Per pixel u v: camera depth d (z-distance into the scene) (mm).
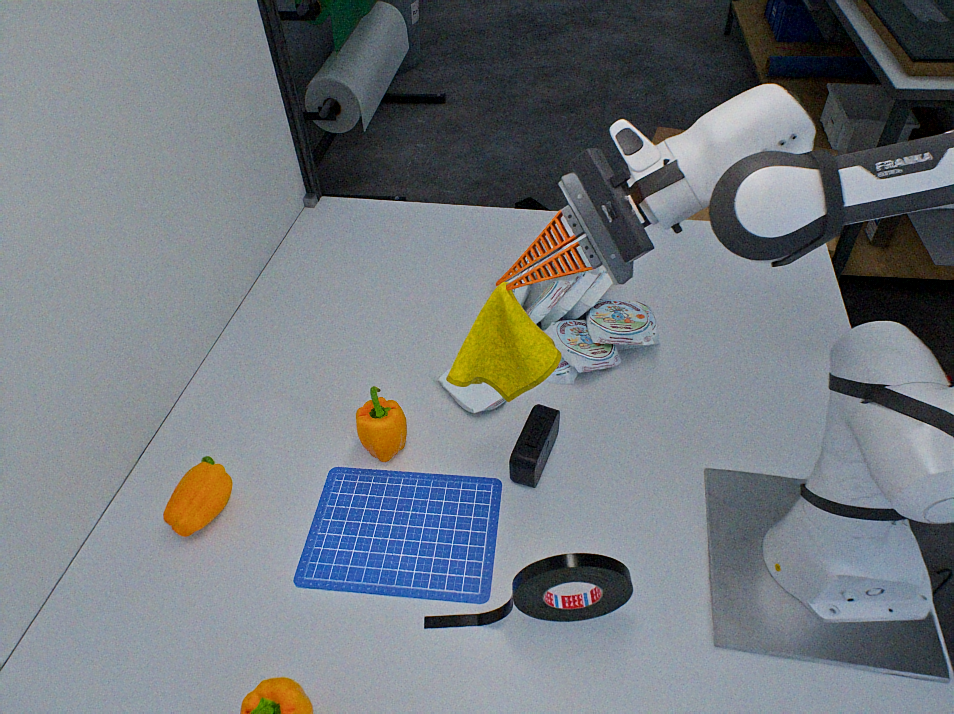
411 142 3724
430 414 1245
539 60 4450
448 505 1102
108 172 1057
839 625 929
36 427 967
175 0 1175
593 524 1070
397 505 1106
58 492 1020
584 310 1313
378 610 984
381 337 1397
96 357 1071
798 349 1324
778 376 1276
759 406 1226
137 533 1092
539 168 3470
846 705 869
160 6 1138
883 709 864
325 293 1507
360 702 896
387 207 1745
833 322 1374
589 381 1287
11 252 897
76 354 1028
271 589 1014
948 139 579
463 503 1104
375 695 902
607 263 787
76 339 1025
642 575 1006
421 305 1464
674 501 1093
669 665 913
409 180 3439
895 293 2676
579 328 1313
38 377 961
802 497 909
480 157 3575
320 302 1485
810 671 901
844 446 823
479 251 1594
